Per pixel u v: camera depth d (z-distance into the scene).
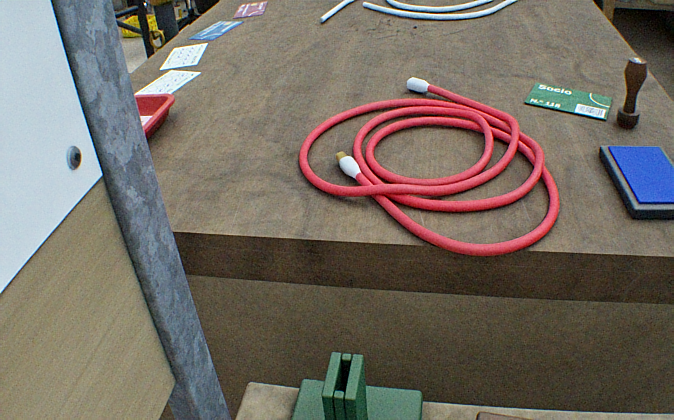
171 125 0.555
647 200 0.359
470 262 0.362
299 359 0.452
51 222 0.176
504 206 0.388
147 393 0.245
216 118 0.556
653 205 0.357
